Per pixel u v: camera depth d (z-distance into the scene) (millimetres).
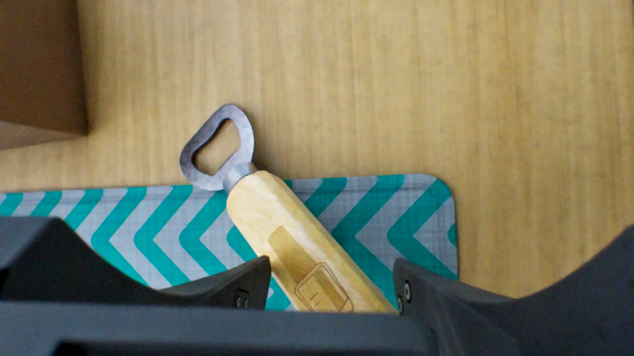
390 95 183
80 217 214
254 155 197
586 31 167
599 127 165
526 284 170
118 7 214
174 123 206
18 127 180
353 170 186
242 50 199
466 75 176
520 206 171
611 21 165
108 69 215
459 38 177
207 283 91
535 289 169
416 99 181
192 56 205
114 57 214
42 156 223
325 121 190
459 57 177
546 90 169
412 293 116
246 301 110
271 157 195
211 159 202
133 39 212
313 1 192
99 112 216
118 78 214
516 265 171
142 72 211
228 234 196
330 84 189
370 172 185
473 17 176
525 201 171
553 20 169
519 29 172
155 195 205
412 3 182
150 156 209
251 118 197
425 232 176
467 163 176
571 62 168
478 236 174
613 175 164
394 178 179
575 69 167
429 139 179
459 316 77
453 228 174
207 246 198
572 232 167
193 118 204
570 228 167
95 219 212
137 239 206
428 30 180
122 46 214
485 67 175
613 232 163
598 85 165
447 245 174
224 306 92
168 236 203
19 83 177
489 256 173
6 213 224
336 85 189
